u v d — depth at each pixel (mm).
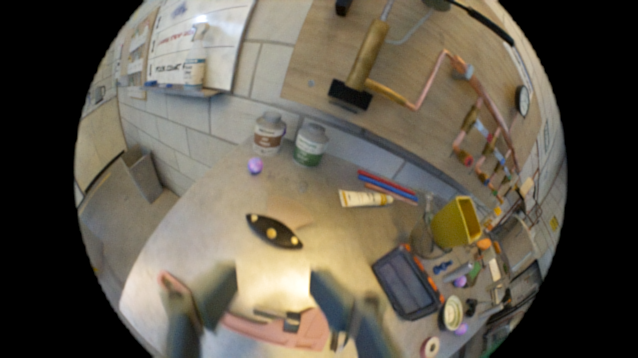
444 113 238
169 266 100
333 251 230
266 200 266
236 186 262
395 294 167
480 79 152
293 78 253
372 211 344
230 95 404
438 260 268
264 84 378
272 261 184
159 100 397
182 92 303
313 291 69
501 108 159
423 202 478
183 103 417
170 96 390
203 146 548
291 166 374
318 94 269
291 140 483
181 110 438
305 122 444
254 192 269
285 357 76
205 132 503
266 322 105
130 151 489
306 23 179
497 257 346
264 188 287
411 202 422
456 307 139
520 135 155
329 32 189
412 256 171
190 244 143
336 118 424
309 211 283
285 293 153
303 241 228
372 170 515
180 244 134
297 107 416
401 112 263
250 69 349
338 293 52
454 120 239
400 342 104
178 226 150
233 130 485
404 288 160
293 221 239
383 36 150
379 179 459
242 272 153
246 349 69
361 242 262
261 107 426
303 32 192
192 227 163
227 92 379
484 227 474
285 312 127
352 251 241
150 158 619
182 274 105
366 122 290
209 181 242
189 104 421
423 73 202
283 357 75
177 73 315
